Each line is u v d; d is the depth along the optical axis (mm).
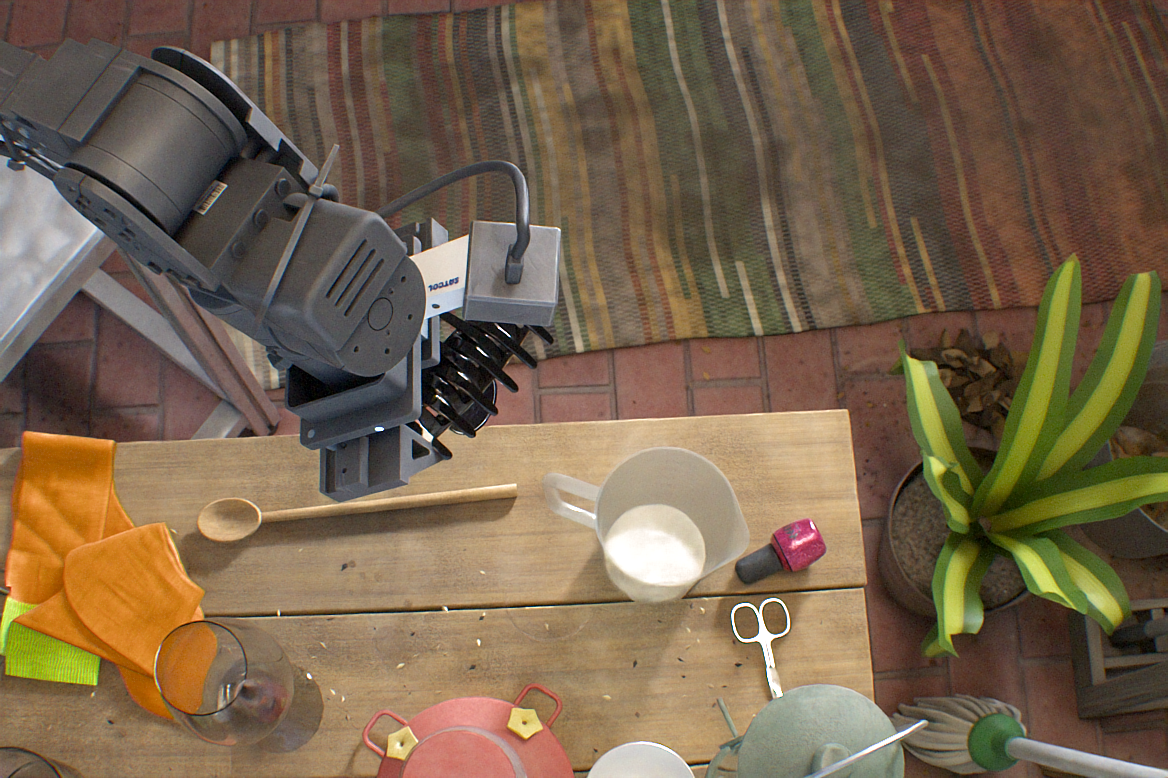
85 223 1176
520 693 982
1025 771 1755
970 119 2054
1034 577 1374
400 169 2003
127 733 971
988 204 2008
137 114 540
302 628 1001
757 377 1921
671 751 924
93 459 1026
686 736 983
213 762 968
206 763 968
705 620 1010
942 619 1423
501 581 1016
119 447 1041
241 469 1038
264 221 574
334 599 1009
